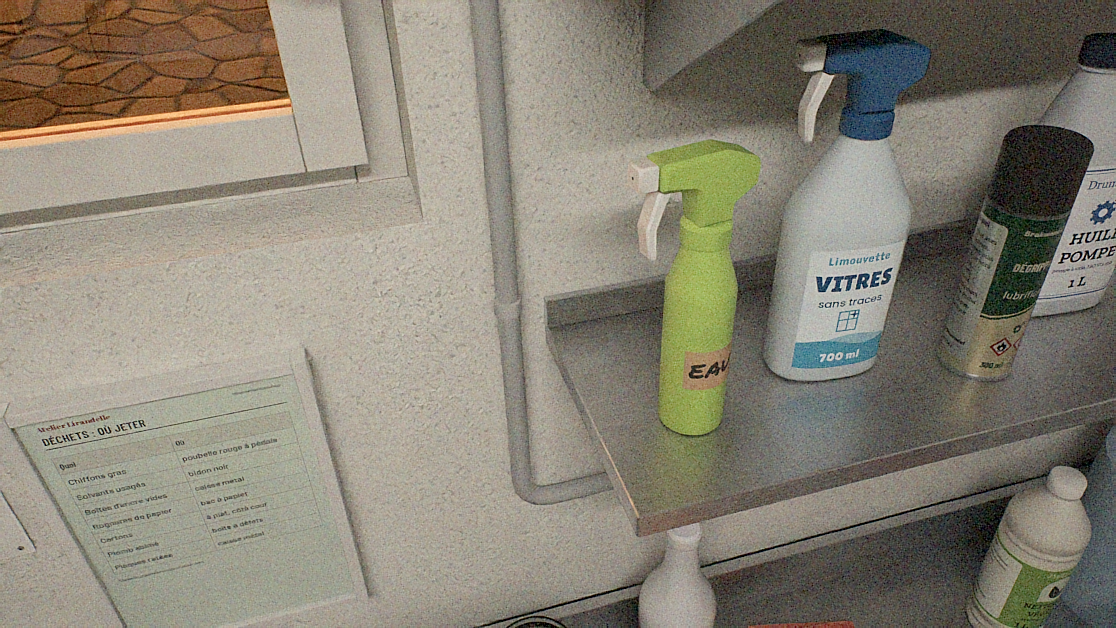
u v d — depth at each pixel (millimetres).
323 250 623
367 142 677
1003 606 929
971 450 598
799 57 511
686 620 800
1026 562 881
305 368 653
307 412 678
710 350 548
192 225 640
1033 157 535
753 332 699
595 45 594
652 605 814
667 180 471
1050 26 700
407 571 854
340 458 743
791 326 614
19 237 632
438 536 838
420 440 758
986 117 735
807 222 564
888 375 645
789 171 706
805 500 988
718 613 1012
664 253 717
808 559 1002
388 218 640
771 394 630
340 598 822
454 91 583
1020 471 1090
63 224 646
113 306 600
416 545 836
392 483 778
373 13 623
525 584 924
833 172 552
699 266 518
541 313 716
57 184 589
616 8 583
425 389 726
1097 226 654
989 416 602
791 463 568
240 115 608
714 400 578
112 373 630
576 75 602
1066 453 1098
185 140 597
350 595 825
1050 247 568
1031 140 545
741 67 637
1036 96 738
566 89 606
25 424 611
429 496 802
